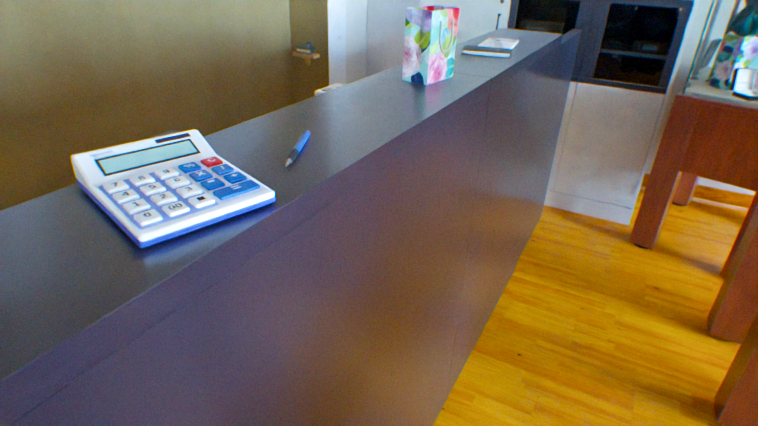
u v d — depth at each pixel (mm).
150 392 432
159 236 456
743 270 1815
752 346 1466
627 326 2023
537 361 1829
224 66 2478
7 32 1612
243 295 516
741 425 1552
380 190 755
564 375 1772
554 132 2386
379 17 3023
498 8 2675
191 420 491
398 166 793
